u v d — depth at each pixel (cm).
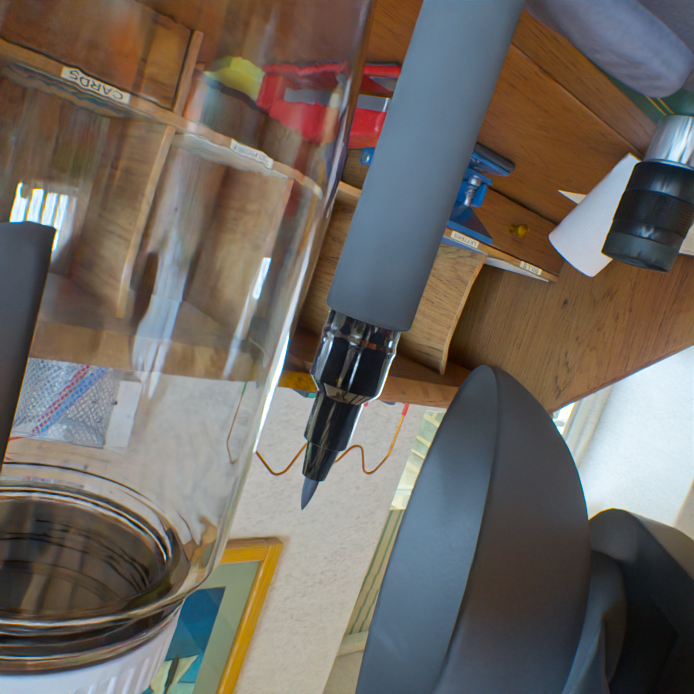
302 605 108.7
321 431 6.9
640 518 5.6
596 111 36.6
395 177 6.3
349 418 6.9
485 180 57.8
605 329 80.9
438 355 81.8
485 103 6.4
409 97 6.2
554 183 59.3
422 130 6.2
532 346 88.4
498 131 48.0
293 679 114.1
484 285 96.0
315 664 116.6
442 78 6.1
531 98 38.2
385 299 6.4
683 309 74.1
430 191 6.3
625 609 5.2
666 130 33.3
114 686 12.4
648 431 228.7
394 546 7.7
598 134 40.7
